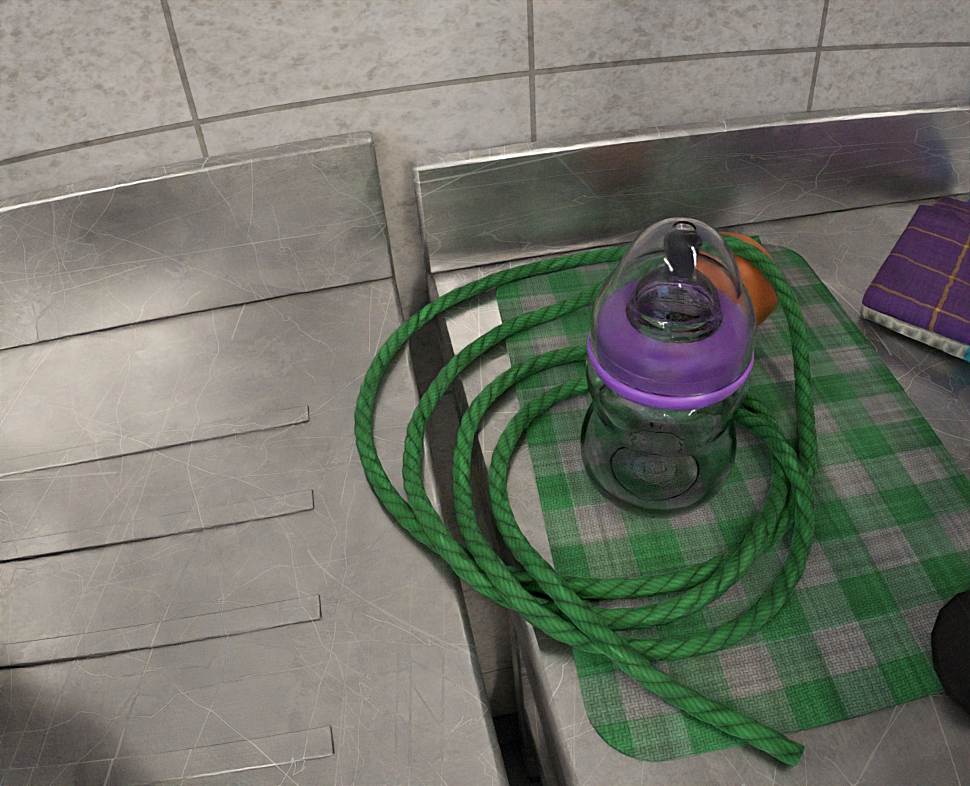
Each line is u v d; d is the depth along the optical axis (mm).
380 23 401
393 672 281
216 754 252
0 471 363
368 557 323
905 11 466
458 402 413
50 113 382
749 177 497
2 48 352
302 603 303
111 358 436
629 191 482
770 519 308
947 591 292
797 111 500
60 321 444
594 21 429
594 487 348
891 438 362
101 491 354
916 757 241
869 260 487
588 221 490
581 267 487
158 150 414
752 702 263
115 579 314
